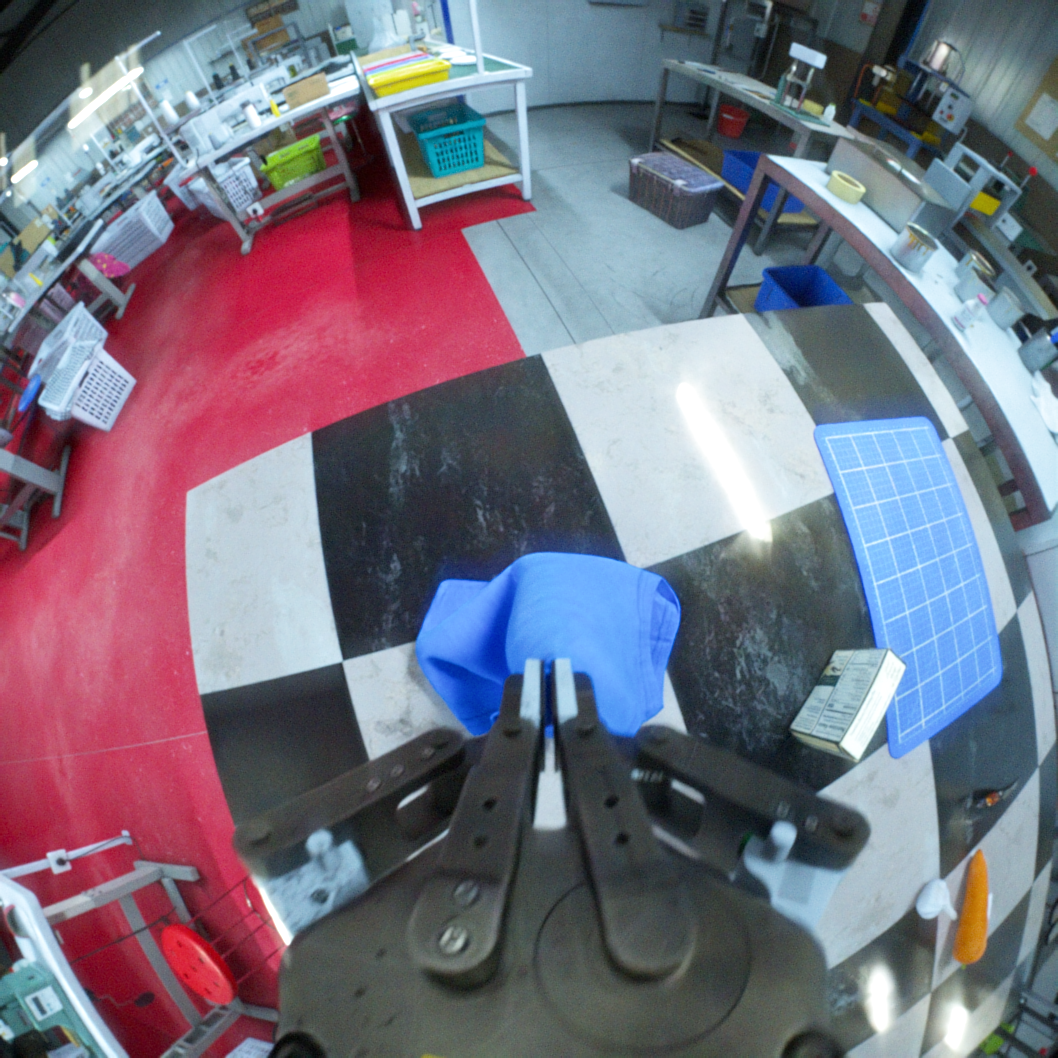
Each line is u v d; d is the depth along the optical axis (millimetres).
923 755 291
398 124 1982
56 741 932
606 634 220
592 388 447
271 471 437
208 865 835
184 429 1398
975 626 327
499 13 1369
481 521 404
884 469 401
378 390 1364
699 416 431
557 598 229
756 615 363
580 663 151
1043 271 838
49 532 1307
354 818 59
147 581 1184
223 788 320
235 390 1434
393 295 1526
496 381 455
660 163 1453
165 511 1275
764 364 453
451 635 328
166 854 826
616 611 286
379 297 1529
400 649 369
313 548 404
